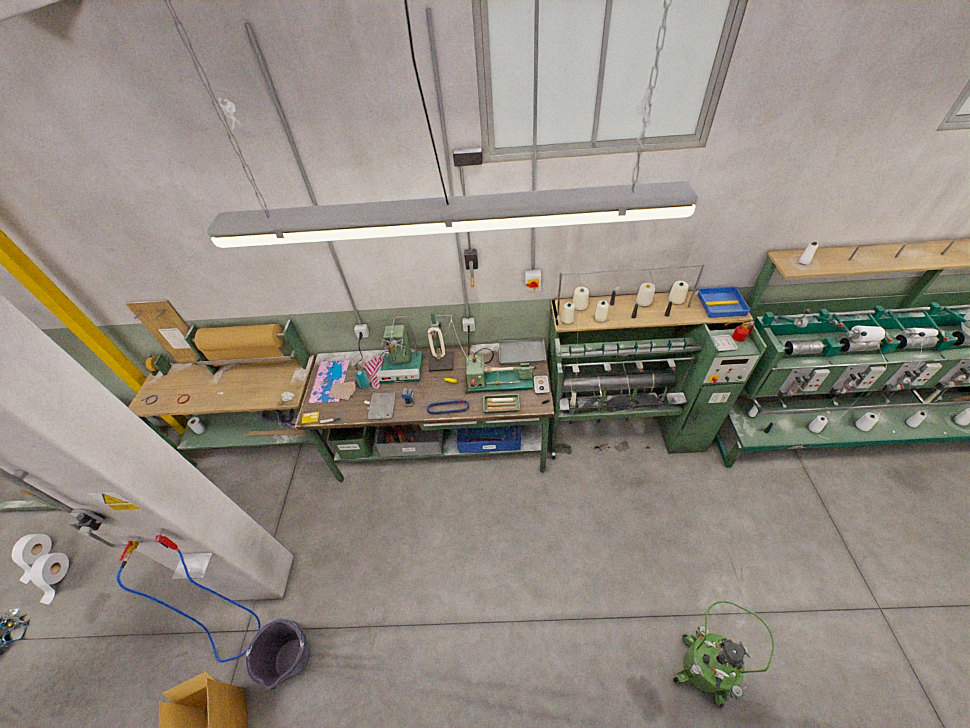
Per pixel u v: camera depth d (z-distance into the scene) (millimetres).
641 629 2933
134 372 3478
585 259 2954
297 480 3813
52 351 1655
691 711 2642
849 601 2964
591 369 3745
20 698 2897
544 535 3376
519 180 2545
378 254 2896
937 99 2269
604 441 3876
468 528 3448
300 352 3415
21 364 1546
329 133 2338
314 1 1934
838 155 2472
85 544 3556
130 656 3016
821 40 2073
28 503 3717
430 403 3144
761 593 3028
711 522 3362
